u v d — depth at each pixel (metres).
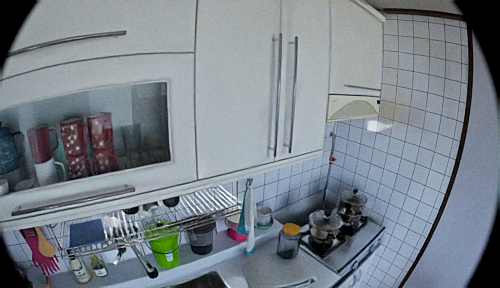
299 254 1.085
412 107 1.067
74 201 0.441
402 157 1.178
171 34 0.504
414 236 1.126
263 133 0.771
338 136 1.581
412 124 1.087
